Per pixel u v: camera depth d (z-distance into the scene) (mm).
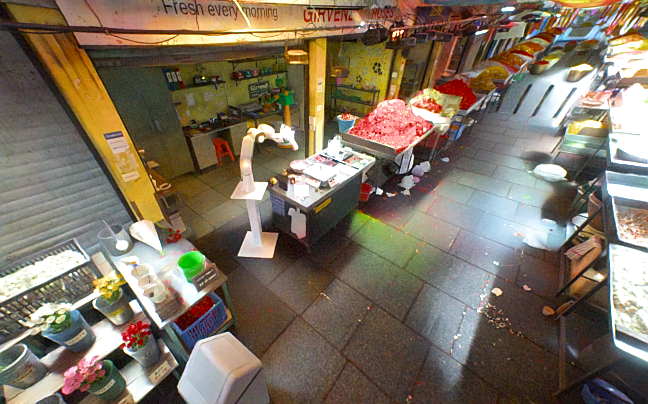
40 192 2034
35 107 1854
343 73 2969
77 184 2168
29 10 1606
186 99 4647
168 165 4384
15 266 1849
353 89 6226
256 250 3242
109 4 1790
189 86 4457
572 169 4771
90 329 1877
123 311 1943
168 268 2098
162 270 2083
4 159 1852
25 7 1595
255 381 1641
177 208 3097
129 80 3567
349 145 4156
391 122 4000
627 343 1690
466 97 5157
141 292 1772
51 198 2090
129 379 1926
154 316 1773
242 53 2778
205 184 4552
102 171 2250
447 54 7797
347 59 6235
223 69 4961
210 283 1973
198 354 1518
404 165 4715
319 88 3756
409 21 5006
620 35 12761
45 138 1943
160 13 1995
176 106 4565
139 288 1797
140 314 2059
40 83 1831
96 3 1748
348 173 3209
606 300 2608
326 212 3162
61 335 1702
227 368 1439
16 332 1718
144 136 3947
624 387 2049
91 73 1859
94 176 2225
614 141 4088
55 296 1782
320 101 3893
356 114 6537
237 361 1529
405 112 4349
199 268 1921
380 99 6133
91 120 1947
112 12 1811
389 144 3774
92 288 1930
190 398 1486
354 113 6606
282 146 5753
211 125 4876
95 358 1614
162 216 2641
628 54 8769
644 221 2494
